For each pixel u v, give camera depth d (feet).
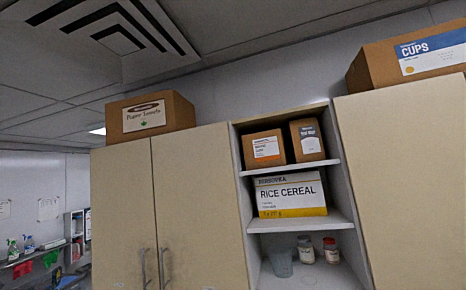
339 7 2.832
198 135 2.619
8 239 6.193
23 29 2.360
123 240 2.756
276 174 2.988
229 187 2.410
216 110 3.806
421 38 2.135
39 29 2.369
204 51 3.428
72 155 9.087
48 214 7.753
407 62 2.151
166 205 2.628
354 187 2.030
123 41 2.765
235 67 3.812
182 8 2.483
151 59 3.350
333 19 3.063
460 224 1.754
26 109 4.632
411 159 1.920
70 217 8.164
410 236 1.847
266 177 2.780
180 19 2.654
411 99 1.982
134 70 3.557
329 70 3.306
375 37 3.165
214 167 2.498
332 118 2.231
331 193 2.926
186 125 3.318
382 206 1.941
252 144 2.622
